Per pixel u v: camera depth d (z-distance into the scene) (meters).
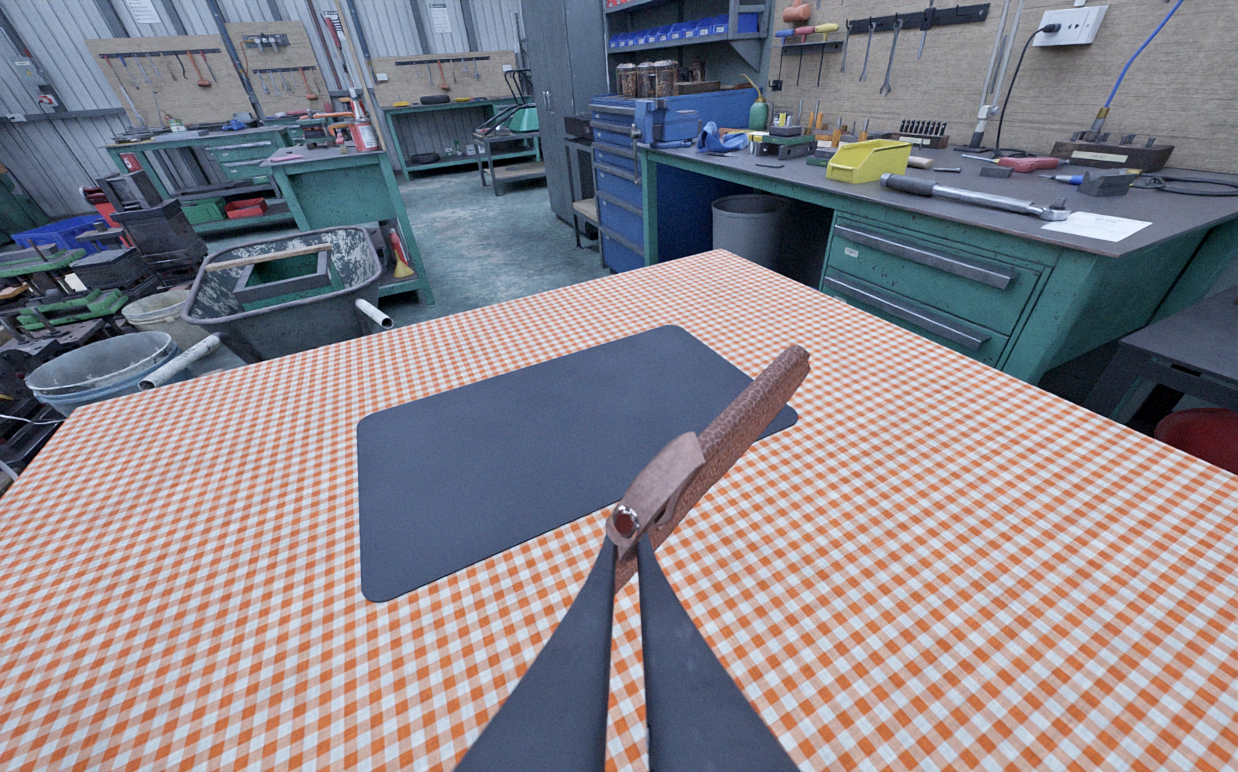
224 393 0.761
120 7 4.971
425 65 6.235
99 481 0.603
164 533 0.524
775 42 1.995
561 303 0.971
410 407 0.692
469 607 0.429
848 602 0.411
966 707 0.341
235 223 4.278
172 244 2.785
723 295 0.954
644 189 2.041
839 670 0.367
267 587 0.459
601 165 2.544
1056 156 1.201
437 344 0.855
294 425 0.677
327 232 2.097
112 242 3.079
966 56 1.391
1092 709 0.336
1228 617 0.382
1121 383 0.776
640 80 2.104
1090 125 1.195
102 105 5.260
